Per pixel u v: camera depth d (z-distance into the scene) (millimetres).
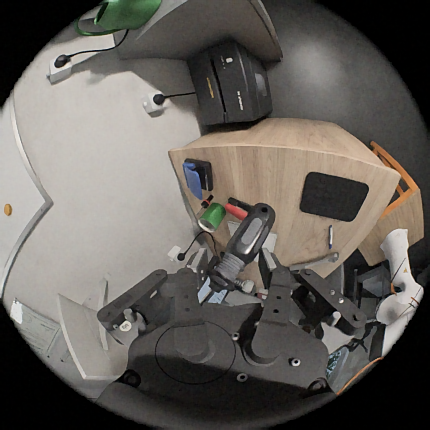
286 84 540
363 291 1092
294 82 501
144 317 57
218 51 266
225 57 278
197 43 245
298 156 254
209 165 405
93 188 293
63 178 208
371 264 352
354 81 230
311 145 268
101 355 111
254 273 838
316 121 540
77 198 254
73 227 250
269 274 85
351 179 197
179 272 86
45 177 159
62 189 211
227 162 377
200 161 417
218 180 445
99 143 276
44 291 128
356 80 214
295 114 653
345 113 425
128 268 429
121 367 115
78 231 264
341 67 225
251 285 946
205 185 472
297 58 363
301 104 582
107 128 281
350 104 361
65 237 227
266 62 487
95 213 309
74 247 252
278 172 311
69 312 156
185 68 420
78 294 241
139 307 55
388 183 121
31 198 123
